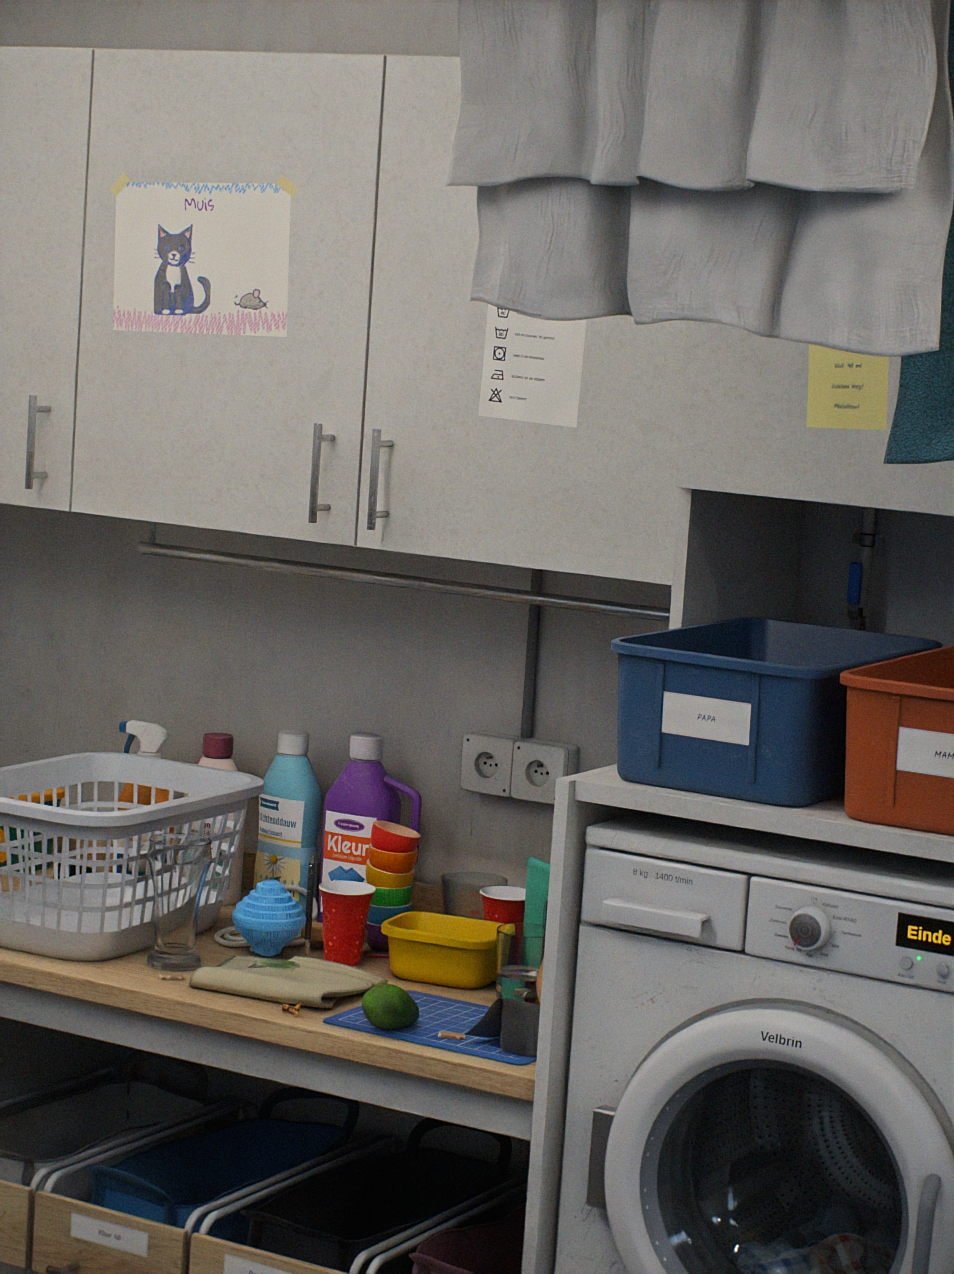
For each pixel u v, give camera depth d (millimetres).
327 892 4041
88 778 4350
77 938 3975
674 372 3715
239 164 4025
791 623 3814
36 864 4241
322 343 3978
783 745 3396
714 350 3640
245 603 4504
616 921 3478
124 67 4111
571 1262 3581
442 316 3880
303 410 4002
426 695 4351
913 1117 3291
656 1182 3486
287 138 3982
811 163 2608
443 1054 3645
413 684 4361
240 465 4061
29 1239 4031
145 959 4029
